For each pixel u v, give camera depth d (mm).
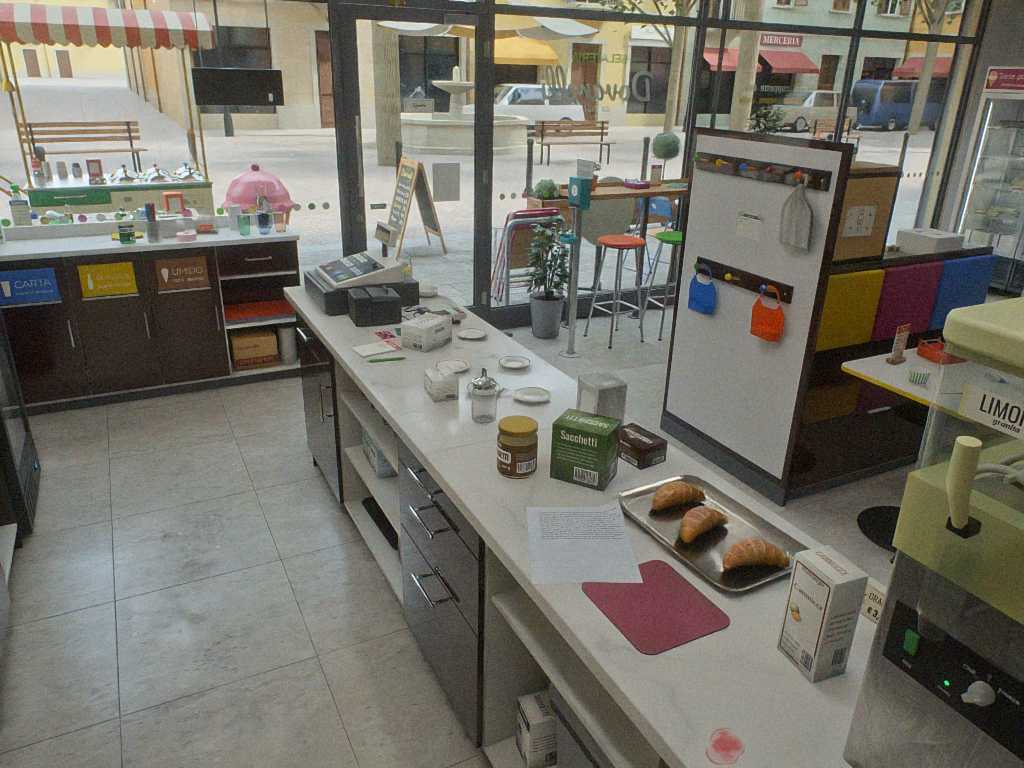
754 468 3622
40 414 4216
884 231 3900
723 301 3632
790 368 3320
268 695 2377
